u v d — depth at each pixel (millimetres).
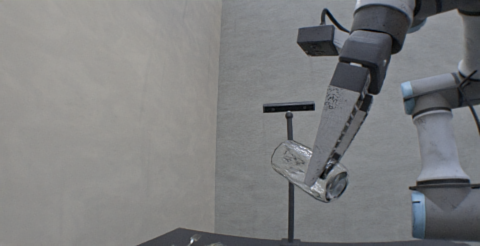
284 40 1367
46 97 379
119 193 576
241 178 1264
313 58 1272
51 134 389
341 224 1018
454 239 204
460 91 243
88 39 482
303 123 1211
